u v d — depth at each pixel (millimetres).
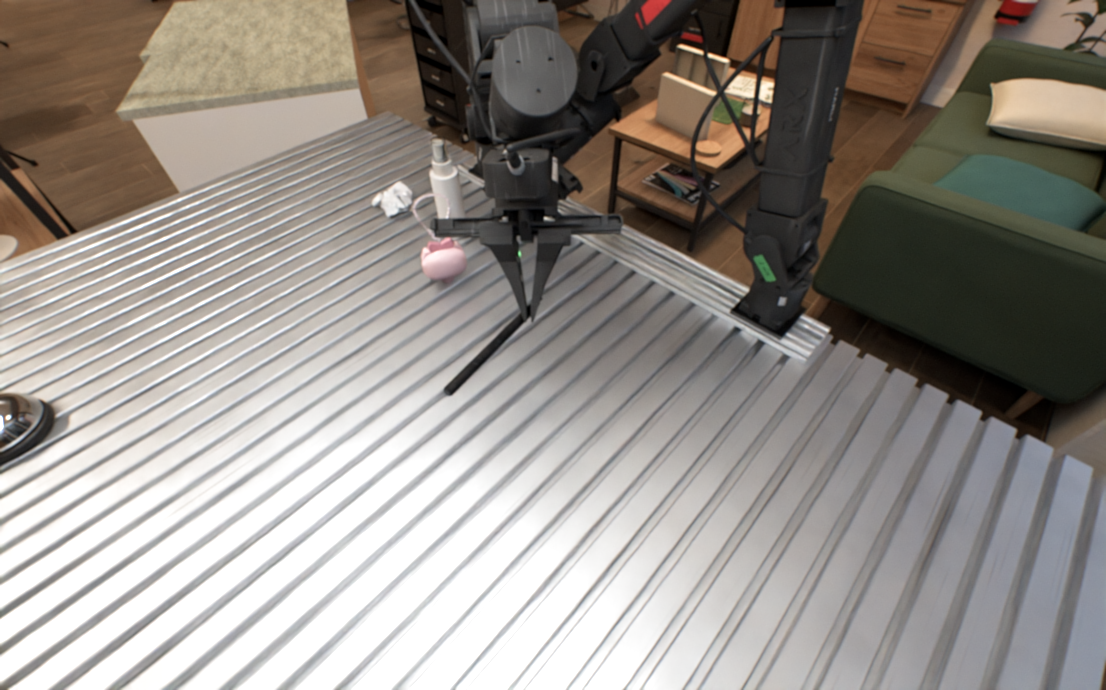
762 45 433
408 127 1033
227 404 573
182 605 431
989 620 412
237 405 580
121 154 2828
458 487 512
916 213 1366
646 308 664
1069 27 2521
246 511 495
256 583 442
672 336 630
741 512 477
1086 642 401
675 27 514
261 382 593
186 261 750
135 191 2560
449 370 600
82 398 582
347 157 953
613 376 594
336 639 419
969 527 463
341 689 399
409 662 400
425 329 655
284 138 1403
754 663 395
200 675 397
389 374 599
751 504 482
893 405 555
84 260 757
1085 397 1450
